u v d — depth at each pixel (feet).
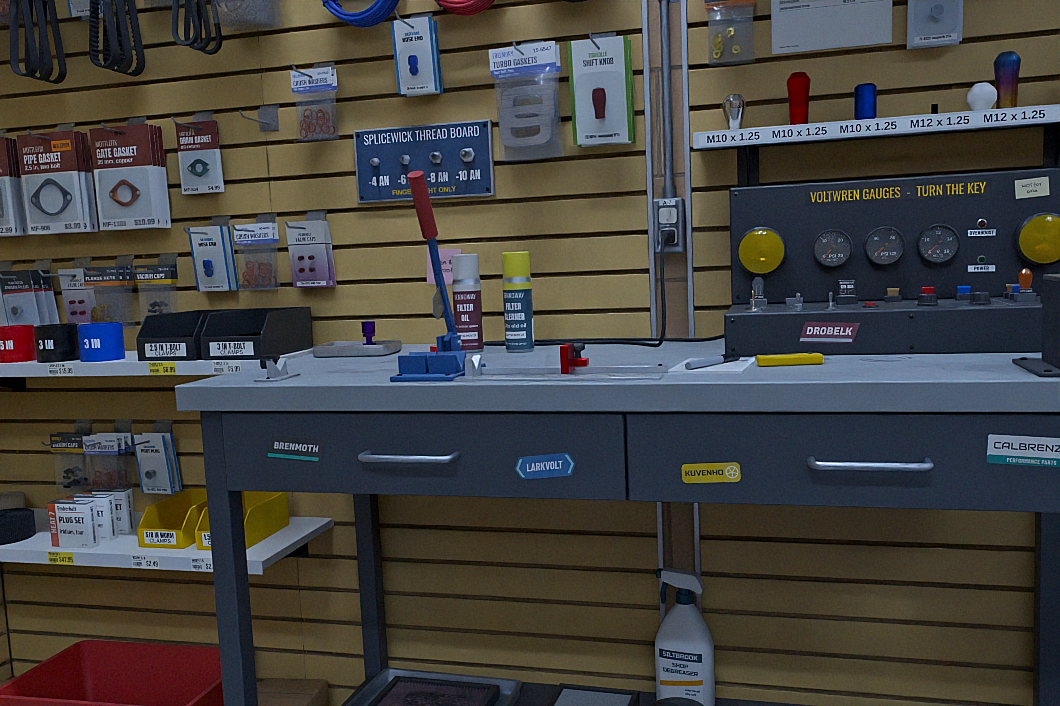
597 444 4.303
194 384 4.825
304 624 7.068
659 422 4.217
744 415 4.116
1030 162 5.447
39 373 6.414
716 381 4.111
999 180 5.189
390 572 6.830
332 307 6.702
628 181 6.055
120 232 7.083
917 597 5.894
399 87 6.238
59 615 7.653
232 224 6.349
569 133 6.118
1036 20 5.356
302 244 6.521
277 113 6.634
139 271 6.689
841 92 5.664
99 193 6.874
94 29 6.489
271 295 6.817
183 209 6.921
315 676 7.096
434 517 6.688
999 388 3.801
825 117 5.704
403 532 6.765
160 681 7.327
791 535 6.051
